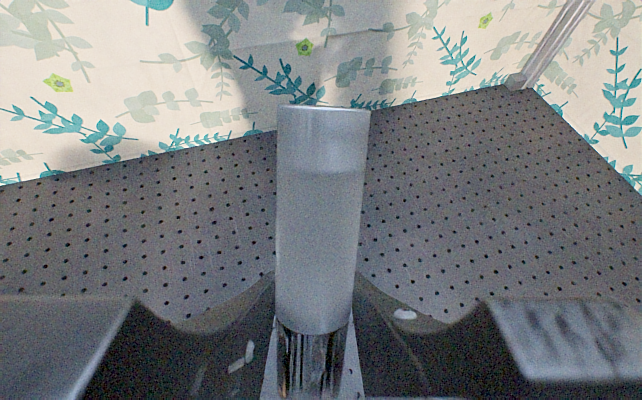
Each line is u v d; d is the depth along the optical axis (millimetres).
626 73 528
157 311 403
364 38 488
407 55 544
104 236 455
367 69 540
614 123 563
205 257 445
